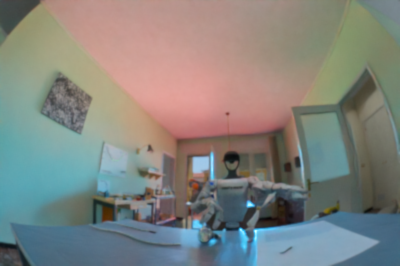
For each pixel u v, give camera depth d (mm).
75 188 1483
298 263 236
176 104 3304
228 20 1484
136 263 288
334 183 1322
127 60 2052
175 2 1271
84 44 1605
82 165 1680
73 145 1569
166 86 2712
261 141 4843
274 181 4035
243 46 1839
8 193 511
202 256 384
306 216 1301
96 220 1686
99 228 489
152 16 1417
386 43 458
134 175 2879
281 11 1249
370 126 1916
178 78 2511
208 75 2436
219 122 4137
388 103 655
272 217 3680
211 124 4267
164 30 1623
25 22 569
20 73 738
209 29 1622
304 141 1642
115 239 431
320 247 274
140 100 3133
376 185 1537
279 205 3710
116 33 1566
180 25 1566
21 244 95
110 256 287
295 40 1593
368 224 231
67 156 1450
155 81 2569
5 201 436
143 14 1375
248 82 2554
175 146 5298
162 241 508
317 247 283
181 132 4874
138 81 2545
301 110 1795
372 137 1850
